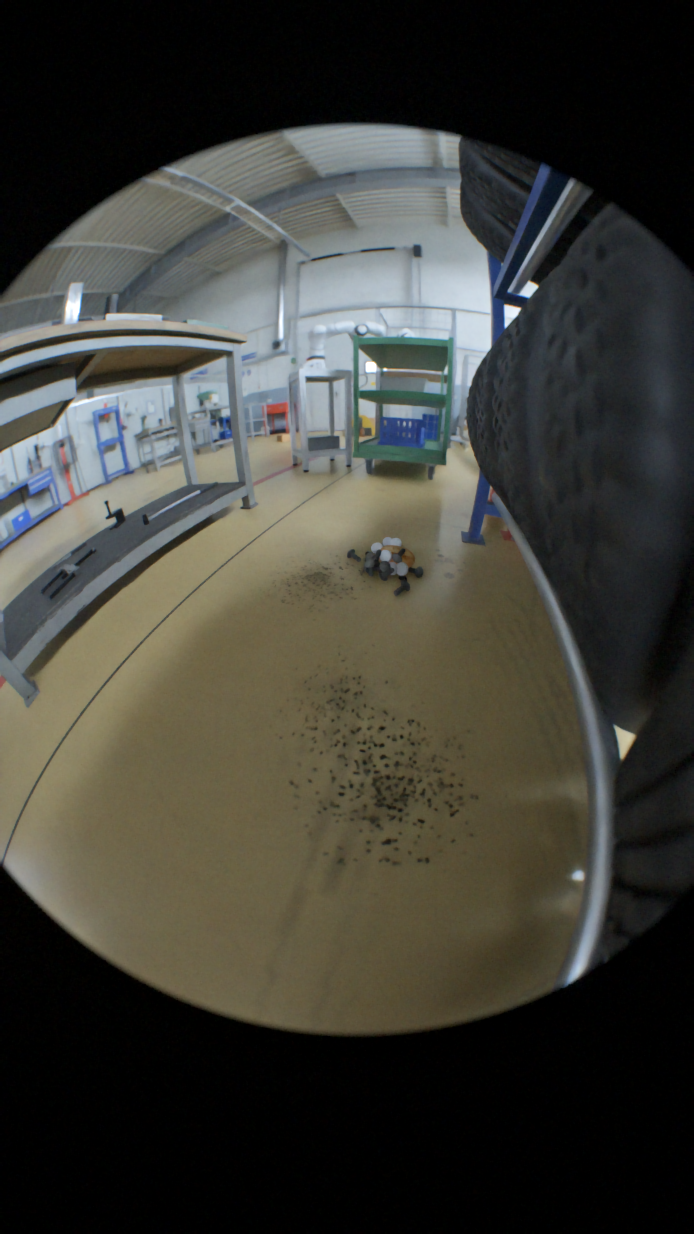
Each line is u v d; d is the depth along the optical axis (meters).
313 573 0.715
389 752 0.331
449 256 2.613
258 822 0.232
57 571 0.490
